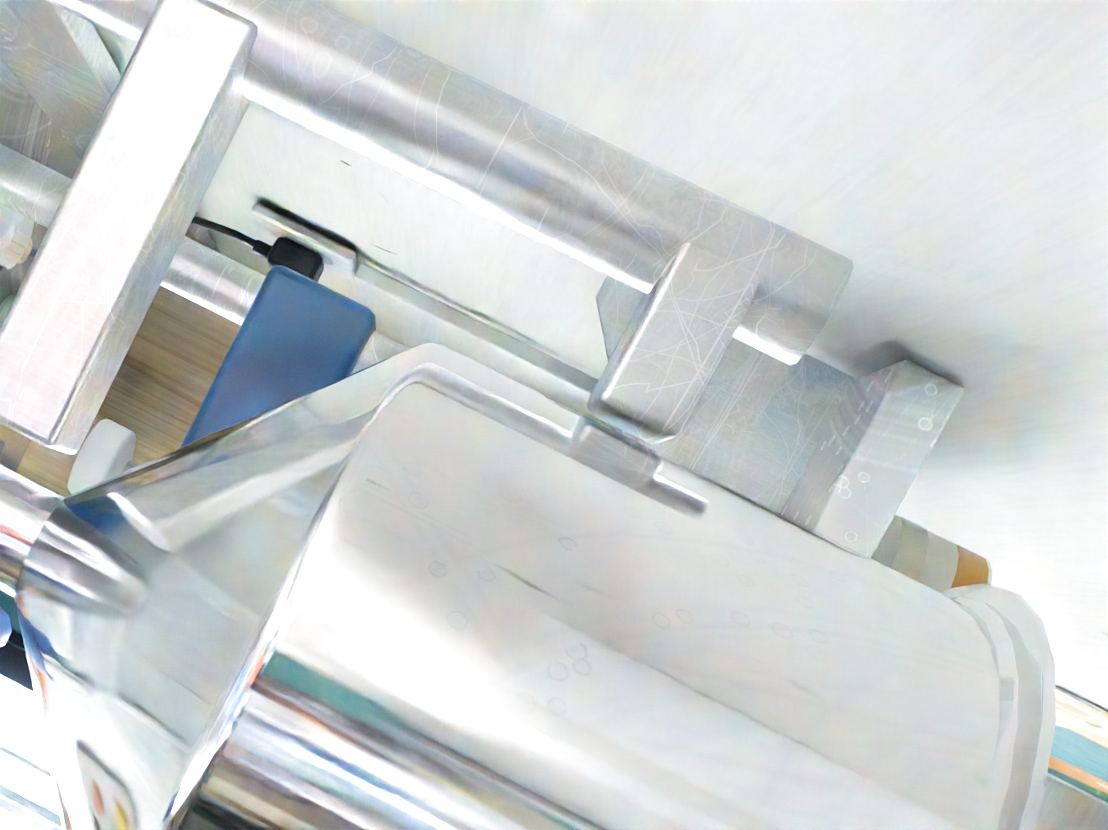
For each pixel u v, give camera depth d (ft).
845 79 1.524
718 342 1.376
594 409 1.455
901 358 2.356
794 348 1.394
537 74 1.941
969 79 1.399
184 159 1.414
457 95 1.392
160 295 5.080
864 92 1.531
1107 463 2.355
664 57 1.692
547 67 1.900
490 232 2.884
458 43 1.974
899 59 1.428
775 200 1.957
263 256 3.826
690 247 1.373
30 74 3.209
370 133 1.417
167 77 1.410
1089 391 2.071
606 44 1.738
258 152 3.214
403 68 1.396
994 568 3.647
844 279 1.365
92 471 2.591
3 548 1.463
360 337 2.507
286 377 2.521
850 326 2.326
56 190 2.593
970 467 2.807
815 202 1.894
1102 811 9.309
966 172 1.594
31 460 5.167
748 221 1.380
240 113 1.493
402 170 1.442
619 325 2.569
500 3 1.775
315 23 1.403
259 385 2.527
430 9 1.906
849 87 1.537
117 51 2.959
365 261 3.833
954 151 1.560
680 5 1.547
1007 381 2.206
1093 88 1.307
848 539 2.304
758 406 2.552
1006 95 1.394
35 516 1.464
